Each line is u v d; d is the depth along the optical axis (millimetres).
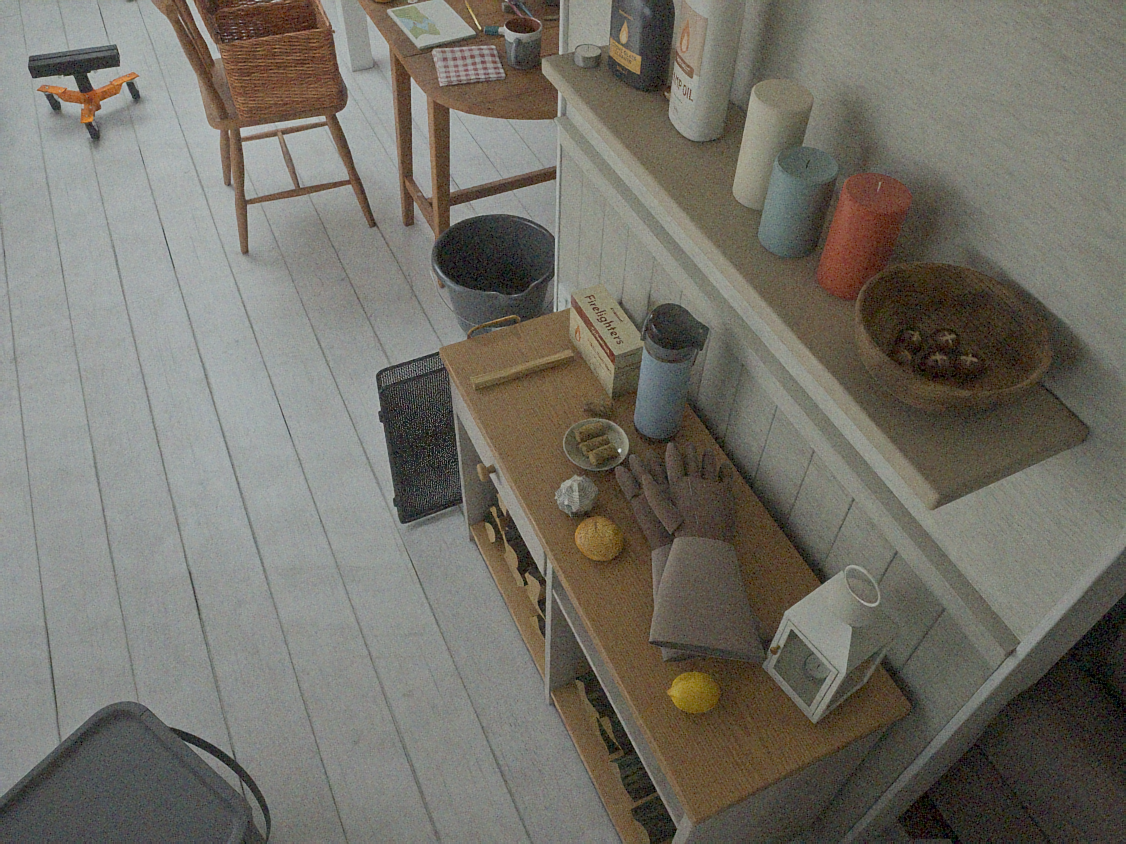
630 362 1521
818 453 1269
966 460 811
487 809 1713
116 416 2320
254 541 2087
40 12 3747
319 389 2399
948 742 1225
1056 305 834
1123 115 714
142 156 3078
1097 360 812
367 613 1975
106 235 2795
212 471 2214
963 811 1502
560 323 1693
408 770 1757
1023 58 781
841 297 947
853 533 1260
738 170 1035
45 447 2248
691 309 1491
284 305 2608
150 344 2492
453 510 2159
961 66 845
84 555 2049
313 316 2581
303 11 2571
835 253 920
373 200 2944
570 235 1881
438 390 1760
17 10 3755
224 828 1368
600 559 1346
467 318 2442
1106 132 733
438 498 2180
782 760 1170
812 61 1035
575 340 1645
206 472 2212
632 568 1352
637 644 1272
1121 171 732
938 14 850
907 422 839
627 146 1124
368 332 2544
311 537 2098
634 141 1132
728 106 1192
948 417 844
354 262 2740
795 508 1387
